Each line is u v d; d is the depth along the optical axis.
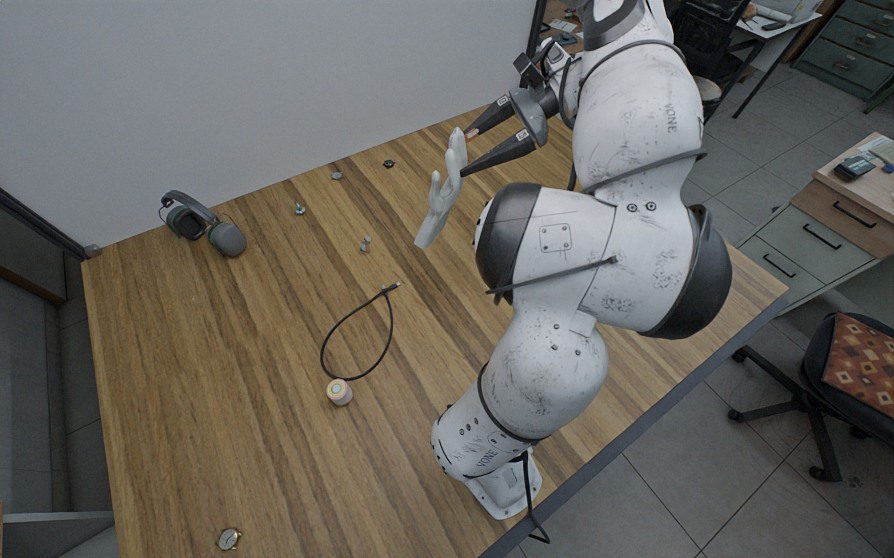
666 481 1.502
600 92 0.309
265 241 1.147
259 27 0.936
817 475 1.491
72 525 0.873
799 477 1.521
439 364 0.937
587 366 0.291
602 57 0.356
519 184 0.316
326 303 1.029
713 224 2.306
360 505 0.764
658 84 0.276
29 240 1.862
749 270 1.126
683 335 0.289
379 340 0.970
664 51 0.326
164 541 0.723
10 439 1.328
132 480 0.780
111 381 0.895
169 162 1.049
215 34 0.896
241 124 1.084
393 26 1.124
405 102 1.351
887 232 1.387
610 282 0.277
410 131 1.465
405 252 1.135
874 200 1.367
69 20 0.748
